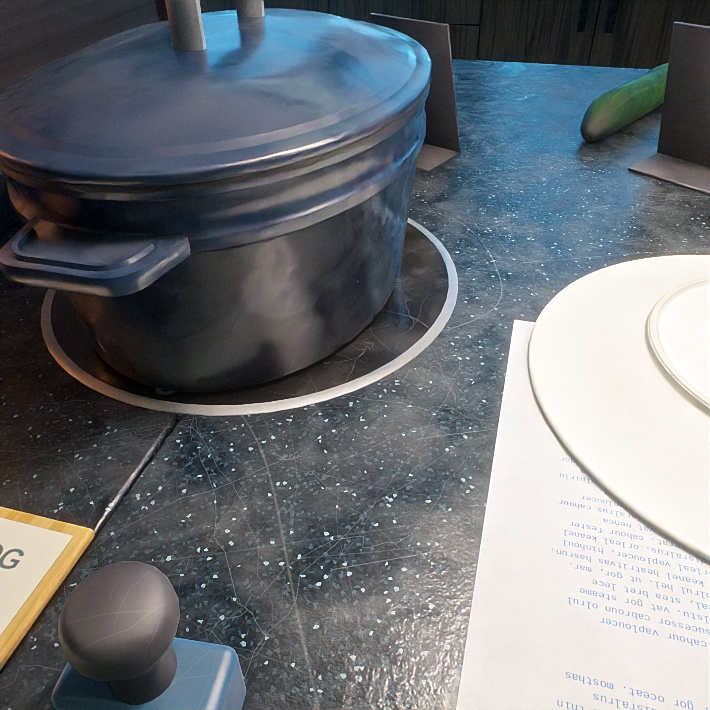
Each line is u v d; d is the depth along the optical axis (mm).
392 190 336
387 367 357
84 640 165
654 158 579
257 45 321
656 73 666
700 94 526
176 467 305
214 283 289
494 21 2289
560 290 418
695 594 249
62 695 192
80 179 250
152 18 642
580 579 255
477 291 419
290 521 279
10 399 345
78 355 372
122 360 337
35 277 250
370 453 310
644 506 276
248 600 250
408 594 251
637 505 277
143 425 327
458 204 519
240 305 302
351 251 326
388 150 313
